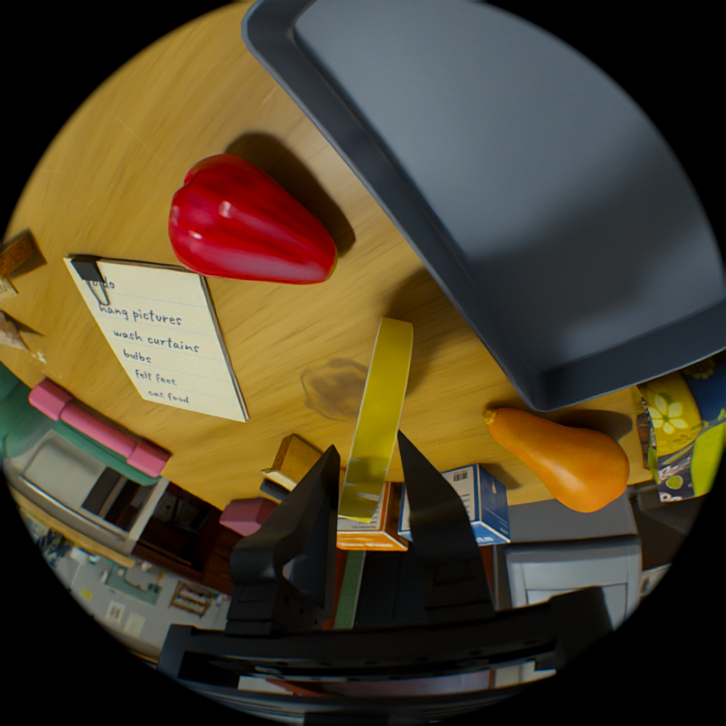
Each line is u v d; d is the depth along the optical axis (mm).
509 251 171
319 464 162
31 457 1039
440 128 138
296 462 345
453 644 77
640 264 159
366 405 143
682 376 185
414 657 79
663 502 1230
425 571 95
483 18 104
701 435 191
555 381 214
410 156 149
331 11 112
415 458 140
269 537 119
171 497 2635
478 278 186
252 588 109
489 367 236
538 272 176
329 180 167
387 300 213
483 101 127
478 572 89
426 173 153
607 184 138
